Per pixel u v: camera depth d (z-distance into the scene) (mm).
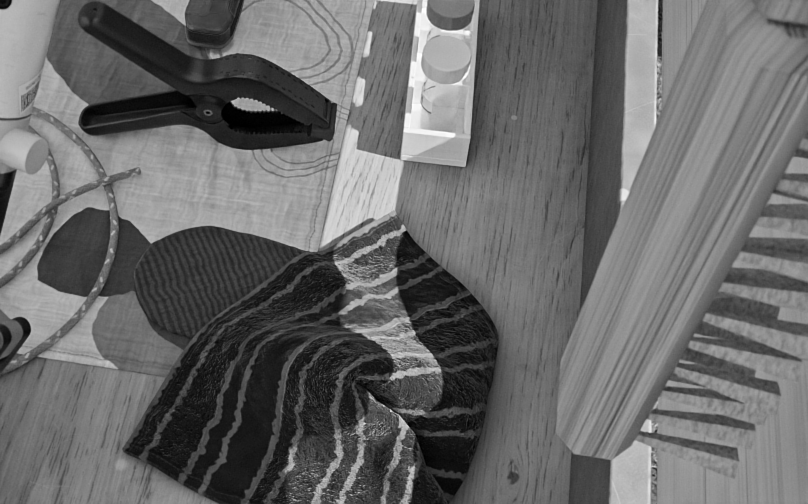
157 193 800
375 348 683
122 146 820
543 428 721
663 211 236
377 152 836
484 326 745
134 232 780
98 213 787
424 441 688
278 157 825
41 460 685
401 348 697
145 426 696
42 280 753
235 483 680
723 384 283
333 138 839
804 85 200
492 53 900
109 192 791
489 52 900
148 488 680
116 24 745
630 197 266
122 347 730
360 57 886
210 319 741
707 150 218
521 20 923
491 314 765
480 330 740
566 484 701
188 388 713
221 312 740
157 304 745
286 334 703
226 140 818
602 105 811
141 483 681
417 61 881
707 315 265
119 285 756
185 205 796
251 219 793
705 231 234
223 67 774
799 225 236
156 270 759
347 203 808
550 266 790
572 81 889
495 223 807
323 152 831
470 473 700
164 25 890
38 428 696
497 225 806
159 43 764
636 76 728
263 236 786
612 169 718
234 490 677
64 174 803
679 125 227
